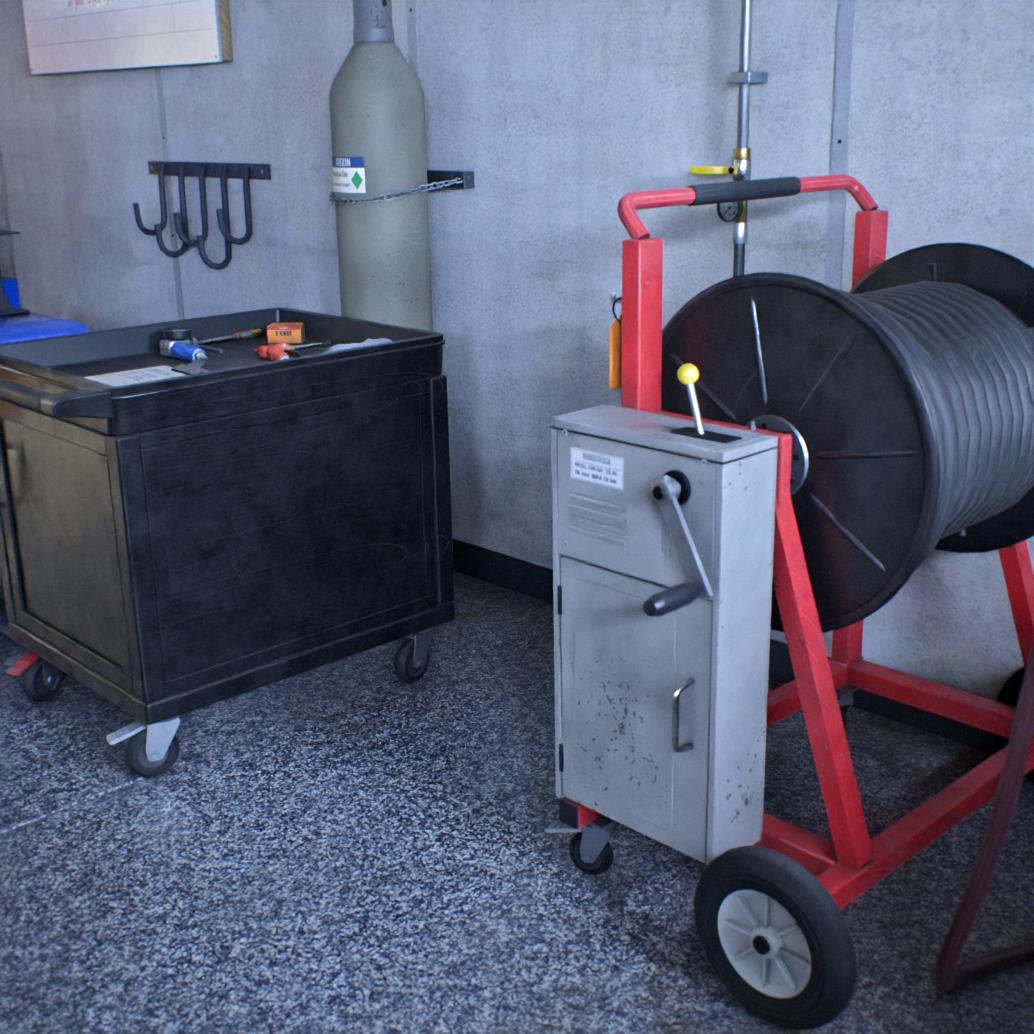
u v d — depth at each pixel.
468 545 3.524
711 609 1.788
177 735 2.677
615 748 1.981
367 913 2.073
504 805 2.384
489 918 2.054
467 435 3.440
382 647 3.092
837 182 2.311
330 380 2.529
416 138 3.131
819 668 1.876
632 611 1.893
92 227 4.640
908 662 2.628
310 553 2.594
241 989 1.900
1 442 2.650
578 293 3.050
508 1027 1.810
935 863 2.176
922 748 2.561
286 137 3.719
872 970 1.913
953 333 1.970
